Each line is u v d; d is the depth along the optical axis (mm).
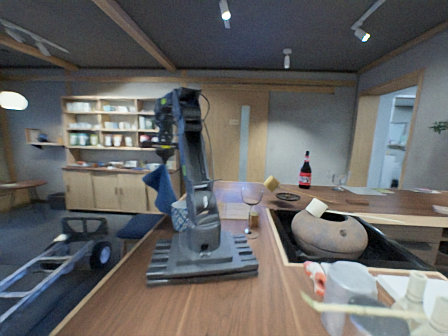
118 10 1543
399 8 1479
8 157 3364
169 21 1752
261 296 443
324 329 370
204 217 508
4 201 3010
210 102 2984
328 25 1734
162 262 488
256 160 3103
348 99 2908
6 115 3239
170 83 3007
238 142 3068
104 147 2998
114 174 2985
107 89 3074
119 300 418
